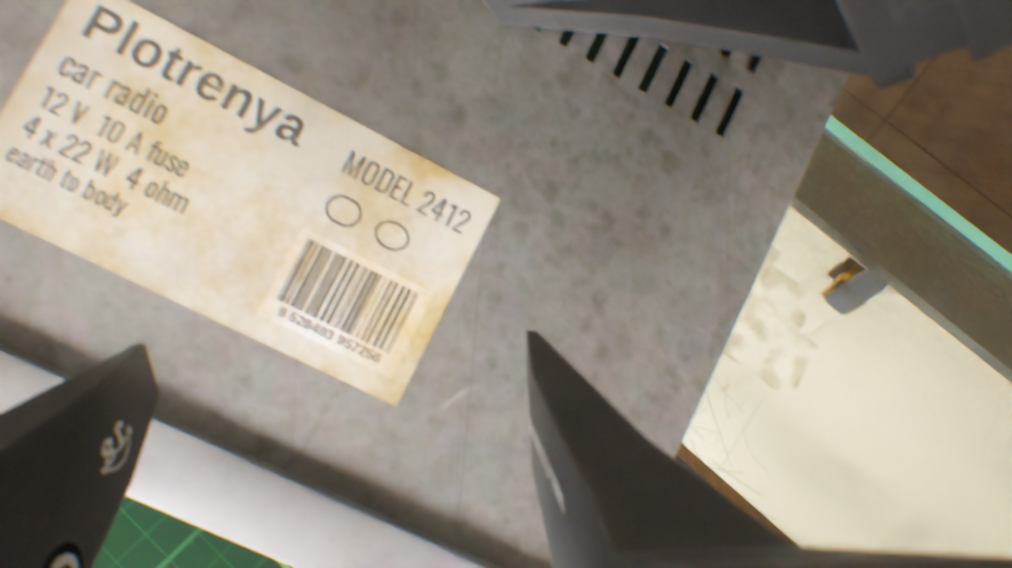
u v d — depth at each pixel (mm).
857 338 411
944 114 1659
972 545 468
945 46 112
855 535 556
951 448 420
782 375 482
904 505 488
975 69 1730
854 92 1640
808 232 382
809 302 418
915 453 445
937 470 442
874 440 463
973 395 382
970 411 391
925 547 505
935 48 112
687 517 76
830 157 339
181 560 224
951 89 1693
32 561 98
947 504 457
